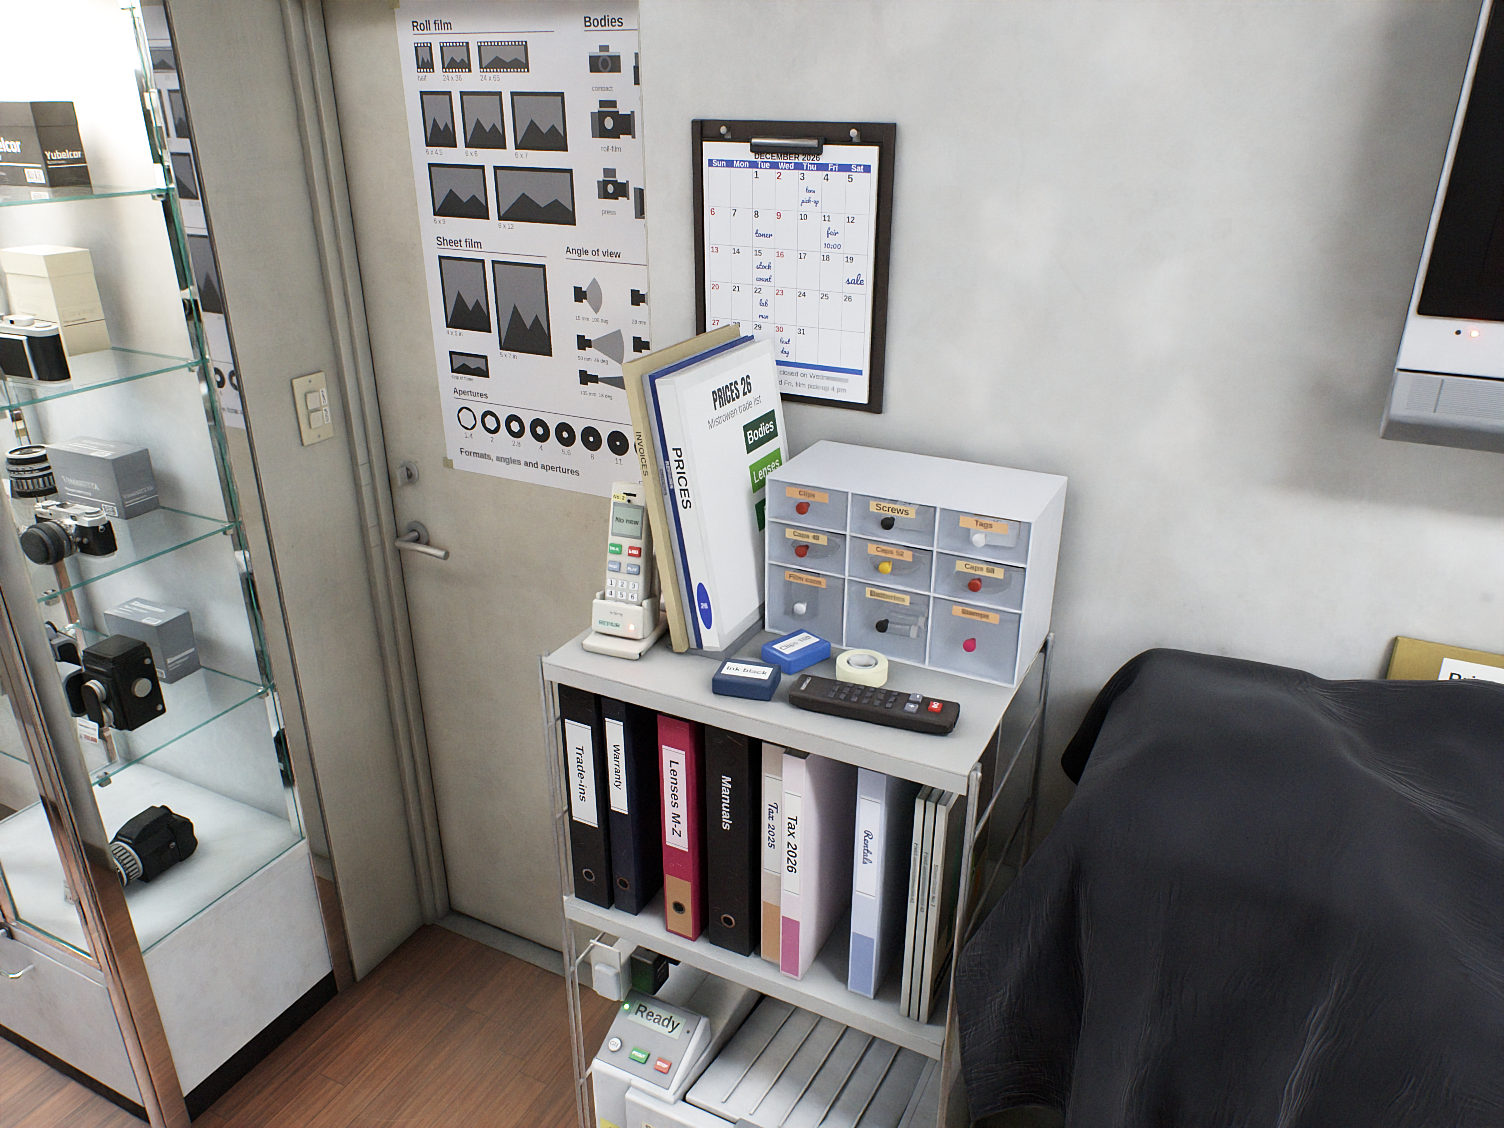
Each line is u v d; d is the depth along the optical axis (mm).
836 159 1203
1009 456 1248
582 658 1217
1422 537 1086
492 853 2372
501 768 2255
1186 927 965
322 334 1921
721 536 1198
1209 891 942
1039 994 1054
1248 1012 955
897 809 1152
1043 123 1105
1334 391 1074
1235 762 973
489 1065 2124
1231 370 1110
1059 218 1131
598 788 1267
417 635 2222
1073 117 1091
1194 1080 988
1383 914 895
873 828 1120
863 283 1241
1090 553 1247
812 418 1344
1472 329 924
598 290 1724
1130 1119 1028
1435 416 960
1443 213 901
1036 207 1137
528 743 2189
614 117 1603
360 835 2242
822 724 1093
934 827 1083
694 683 1167
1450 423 958
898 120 1168
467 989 2302
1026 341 1192
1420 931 897
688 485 1146
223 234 1713
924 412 1275
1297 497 1125
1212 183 1057
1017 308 1184
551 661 1211
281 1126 1998
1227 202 1057
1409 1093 908
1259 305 1077
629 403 1130
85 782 1680
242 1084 2081
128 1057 1882
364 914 2298
